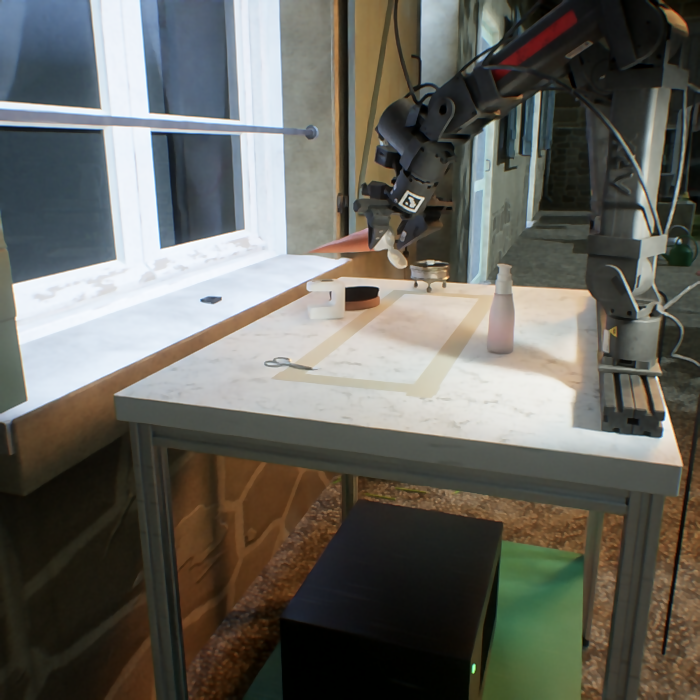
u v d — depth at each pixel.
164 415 0.824
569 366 0.941
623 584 0.706
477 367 0.939
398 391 0.846
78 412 1.065
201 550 1.581
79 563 1.174
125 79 1.561
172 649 0.945
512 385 0.867
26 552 1.053
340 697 1.035
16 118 1.041
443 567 1.153
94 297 1.502
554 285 5.917
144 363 1.220
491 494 0.726
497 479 0.727
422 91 4.080
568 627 1.350
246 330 1.137
